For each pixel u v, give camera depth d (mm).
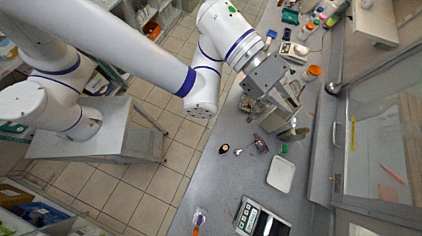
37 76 525
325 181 611
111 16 236
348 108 695
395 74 599
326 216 579
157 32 2032
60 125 580
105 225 1278
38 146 689
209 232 593
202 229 595
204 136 1659
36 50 442
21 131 1035
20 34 387
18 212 1148
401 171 652
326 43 1095
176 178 1469
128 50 249
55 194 1344
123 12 1488
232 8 307
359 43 822
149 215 1333
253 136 767
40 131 716
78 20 206
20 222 920
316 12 1125
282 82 345
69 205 1319
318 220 607
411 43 515
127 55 252
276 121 652
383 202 422
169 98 1816
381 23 622
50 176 1396
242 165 705
